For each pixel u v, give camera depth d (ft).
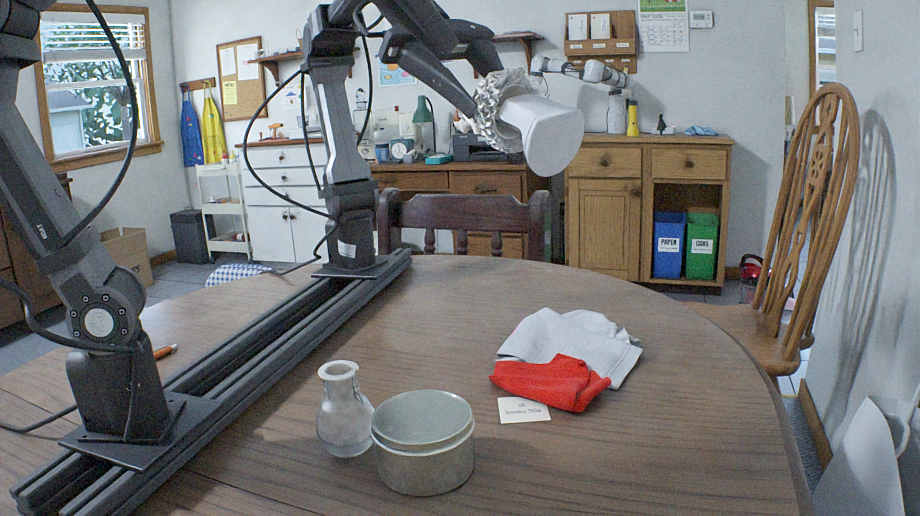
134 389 1.479
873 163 4.016
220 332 2.695
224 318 2.883
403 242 12.592
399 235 5.149
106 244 10.656
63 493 1.372
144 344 1.555
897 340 3.393
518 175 9.141
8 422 1.805
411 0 1.585
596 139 9.173
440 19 1.685
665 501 1.377
